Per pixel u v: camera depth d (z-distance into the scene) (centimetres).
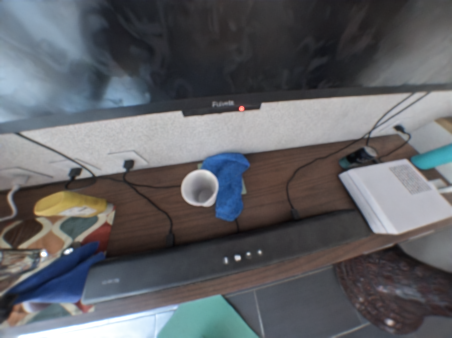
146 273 25.5
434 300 44.6
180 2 9.2
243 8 10.1
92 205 30.0
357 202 38.7
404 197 34.5
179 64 13.0
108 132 27.2
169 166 44.9
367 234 30.2
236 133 36.4
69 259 25.9
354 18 11.7
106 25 9.5
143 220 36.0
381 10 11.4
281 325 60.1
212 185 34.5
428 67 18.3
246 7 10.0
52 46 9.8
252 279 30.0
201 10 9.8
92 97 14.1
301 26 11.8
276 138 42.8
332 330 59.2
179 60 12.7
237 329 58.4
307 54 14.2
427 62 17.5
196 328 58.2
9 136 22.8
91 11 8.7
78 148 29.6
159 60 12.3
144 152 36.4
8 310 14.3
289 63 14.8
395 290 53.8
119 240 33.3
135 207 37.7
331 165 46.8
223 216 36.3
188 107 18.2
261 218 37.1
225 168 40.4
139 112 17.3
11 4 7.6
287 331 59.0
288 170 45.2
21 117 14.3
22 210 36.1
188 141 35.7
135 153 34.9
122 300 27.4
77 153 31.1
